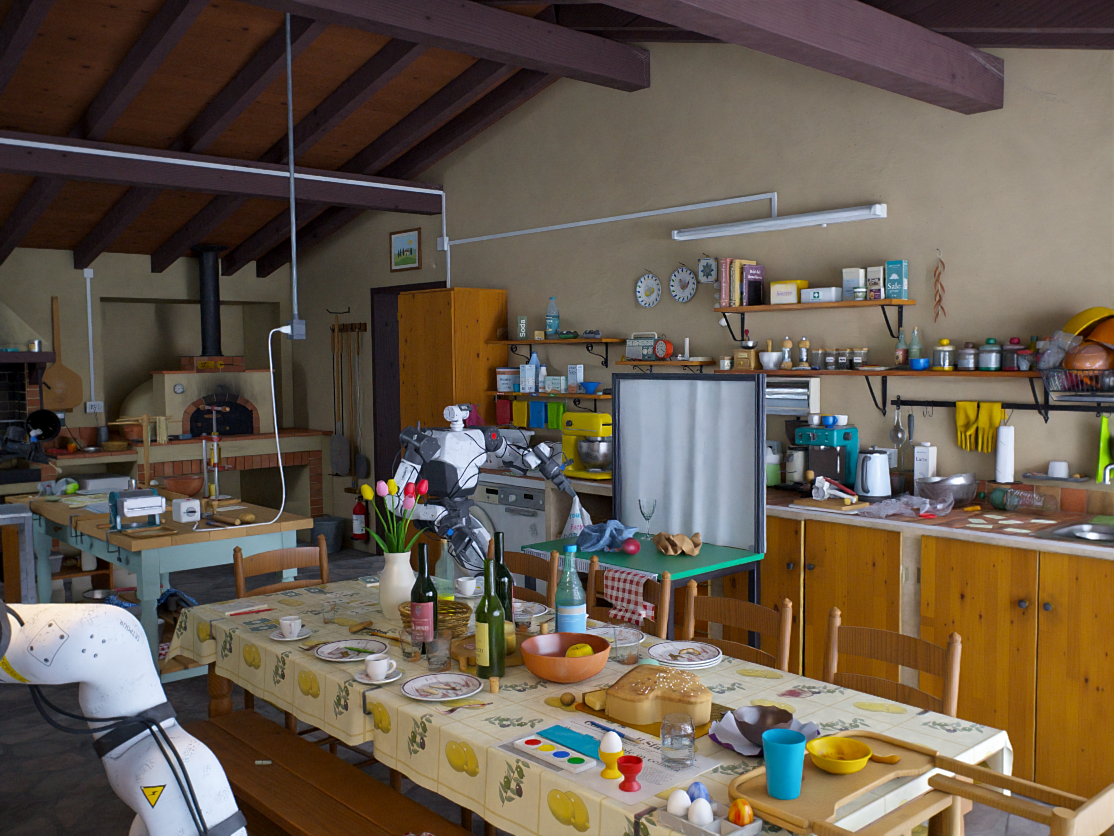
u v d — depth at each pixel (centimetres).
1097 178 398.3
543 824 199.1
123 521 486.3
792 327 507.7
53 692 484.8
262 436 812.2
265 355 918.1
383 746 242.2
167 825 110.1
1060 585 346.5
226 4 486.7
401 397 692.0
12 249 717.2
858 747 195.2
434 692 244.1
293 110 607.9
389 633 300.9
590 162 608.6
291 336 477.2
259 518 491.4
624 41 549.6
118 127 592.3
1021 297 422.7
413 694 242.2
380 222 783.9
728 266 513.8
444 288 652.2
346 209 760.1
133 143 615.9
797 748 178.3
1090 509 405.3
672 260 564.4
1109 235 396.2
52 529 539.1
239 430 823.8
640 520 475.1
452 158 710.9
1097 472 403.5
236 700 470.5
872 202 471.3
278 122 620.4
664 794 189.3
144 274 814.3
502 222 673.4
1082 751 343.9
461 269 709.6
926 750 199.0
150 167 585.9
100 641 107.8
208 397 807.0
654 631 314.3
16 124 568.6
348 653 278.4
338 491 853.1
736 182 528.8
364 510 812.2
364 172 685.0
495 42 497.1
